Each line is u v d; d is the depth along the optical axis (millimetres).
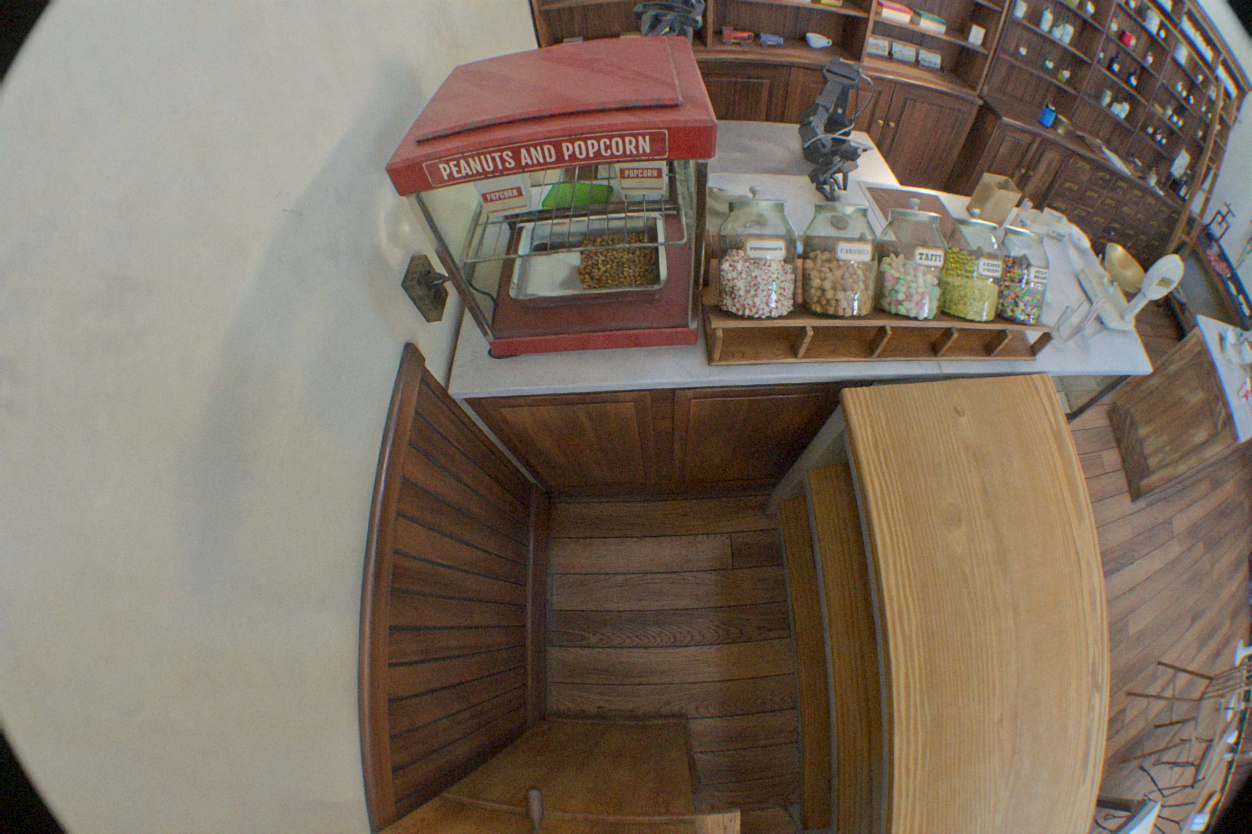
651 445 1200
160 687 172
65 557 110
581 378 859
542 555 1515
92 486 156
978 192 969
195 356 292
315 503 479
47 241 87
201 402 301
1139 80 910
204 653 245
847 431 799
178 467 265
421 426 785
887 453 750
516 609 1222
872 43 1518
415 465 754
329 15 369
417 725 598
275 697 323
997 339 775
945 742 502
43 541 88
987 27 1160
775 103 1754
